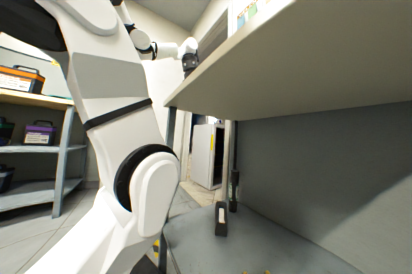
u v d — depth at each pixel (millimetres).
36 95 572
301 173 427
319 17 95
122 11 344
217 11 1167
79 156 1002
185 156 1591
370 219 263
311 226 365
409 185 230
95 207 200
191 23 1709
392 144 252
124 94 182
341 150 336
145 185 169
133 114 197
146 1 1364
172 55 524
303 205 401
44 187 699
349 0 80
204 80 250
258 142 611
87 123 146
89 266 128
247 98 339
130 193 161
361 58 134
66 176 925
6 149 513
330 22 98
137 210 162
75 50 111
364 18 90
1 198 563
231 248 330
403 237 231
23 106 787
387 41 109
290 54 151
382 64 140
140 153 194
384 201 250
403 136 241
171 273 412
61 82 940
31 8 102
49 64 887
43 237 479
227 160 771
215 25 1196
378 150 268
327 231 326
